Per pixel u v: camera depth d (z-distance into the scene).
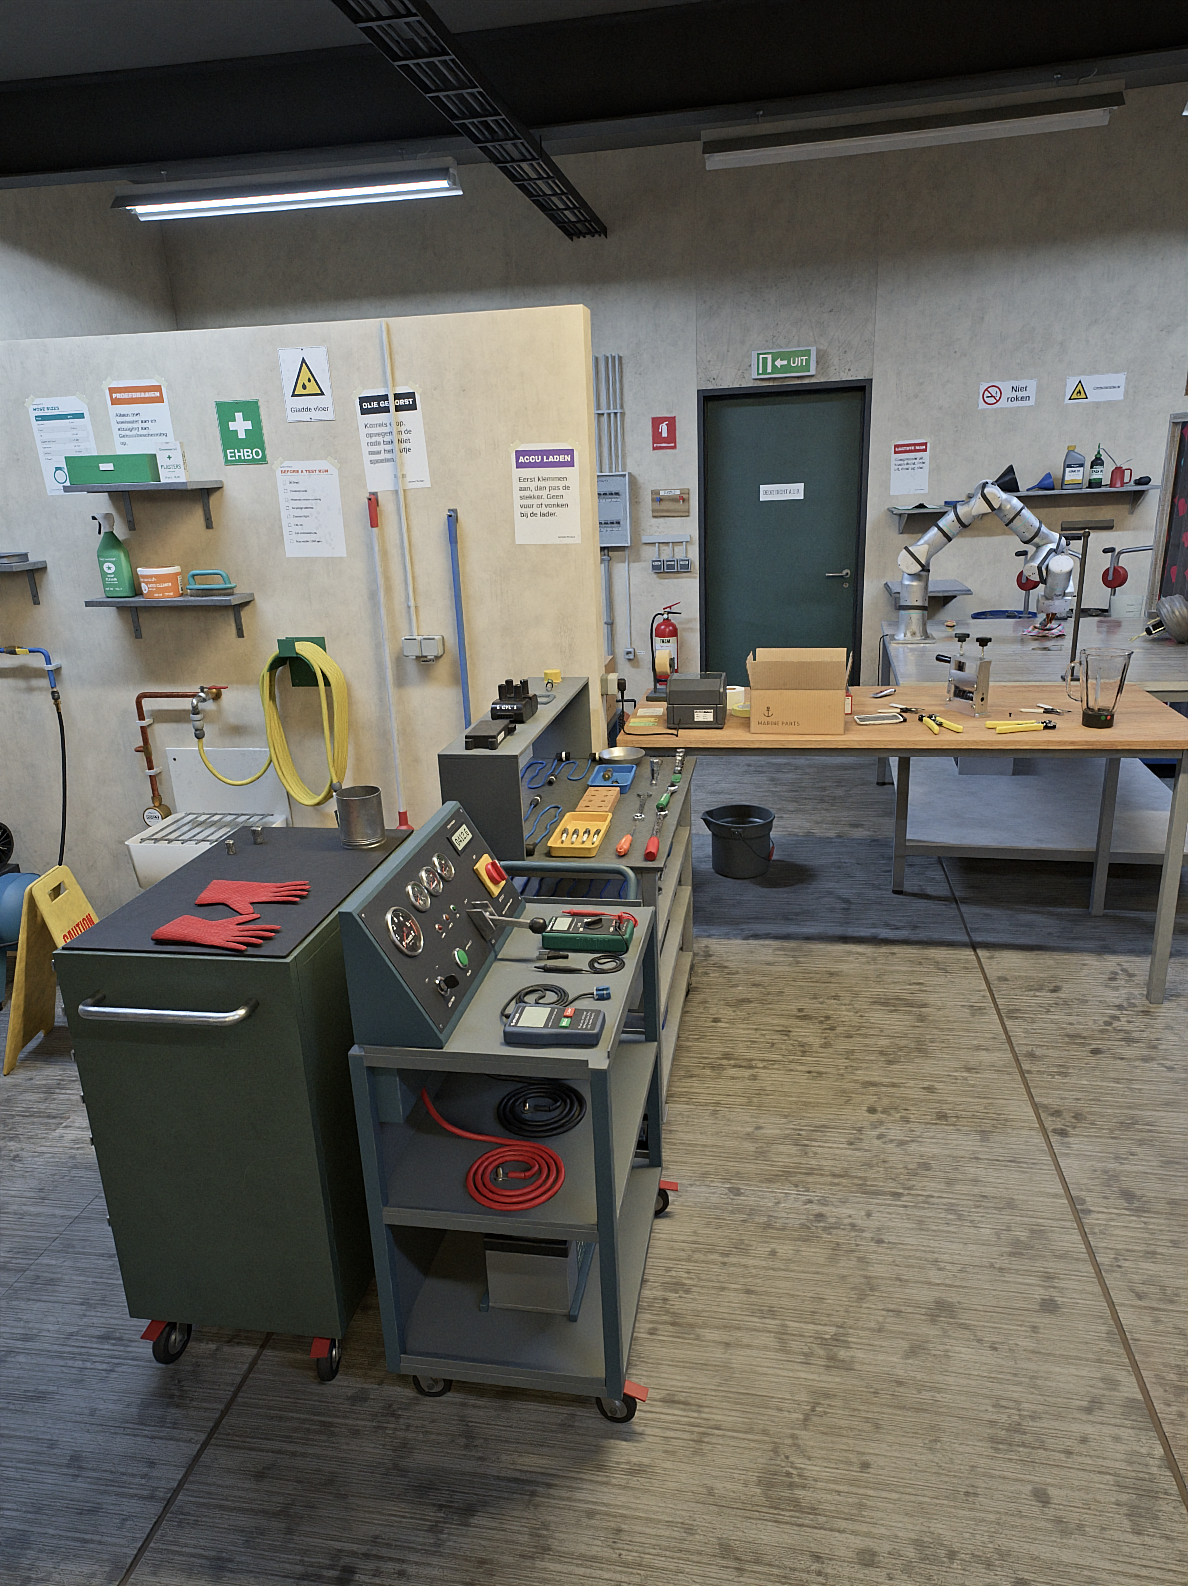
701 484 6.254
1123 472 5.692
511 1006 1.930
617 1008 1.906
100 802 3.819
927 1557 1.748
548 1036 1.786
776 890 4.389
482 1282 2.186
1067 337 5.690
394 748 3.490
